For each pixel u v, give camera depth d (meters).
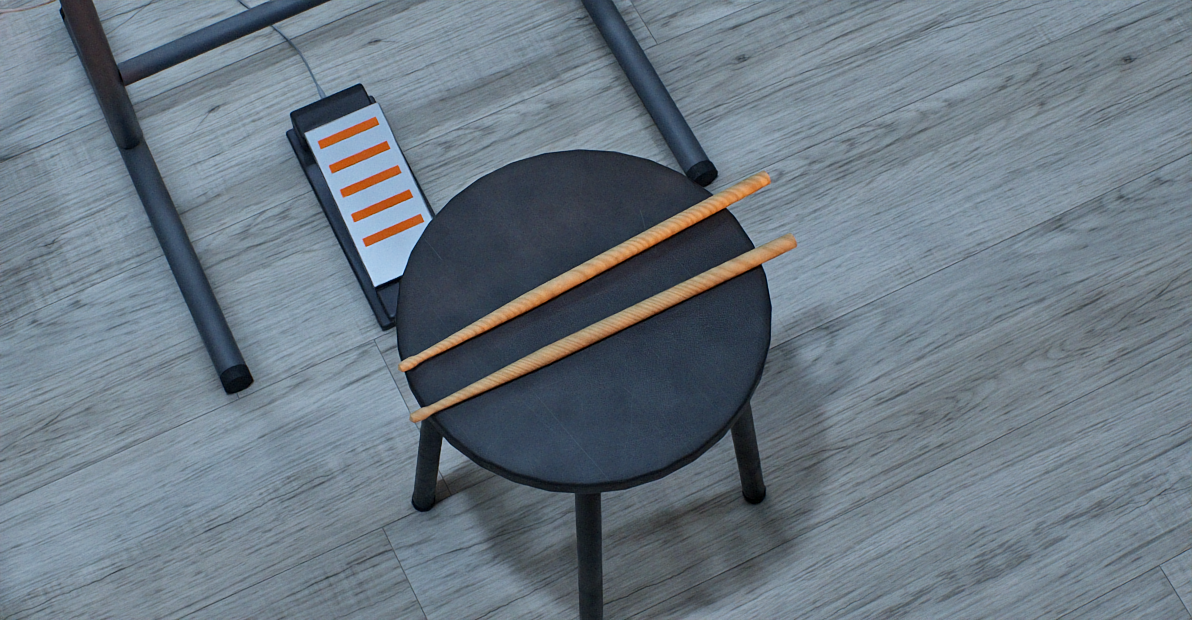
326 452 2.144
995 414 2.160
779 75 2.351
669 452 1.669
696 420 1.680
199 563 2.089
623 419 1.681
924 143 2.310
